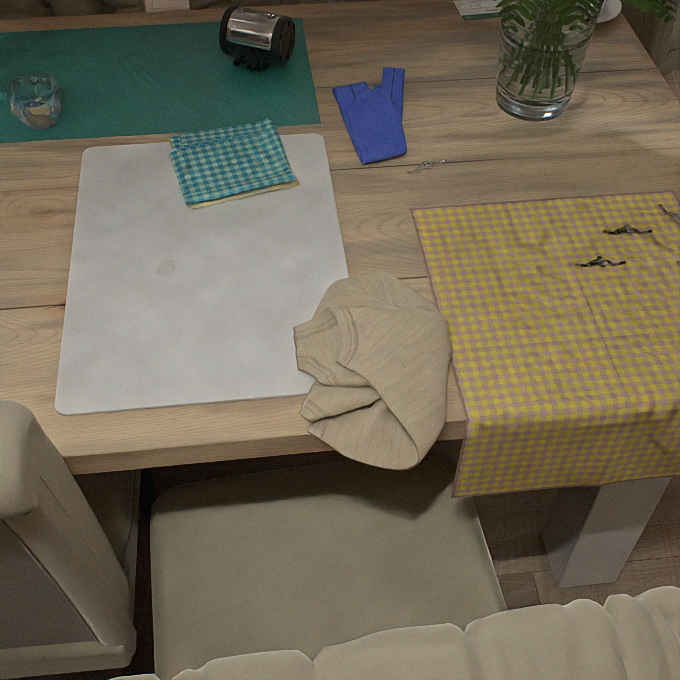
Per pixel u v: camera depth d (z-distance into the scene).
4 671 1.243
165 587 1.243
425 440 1.034
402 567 1.252
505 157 1.401
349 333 1.106
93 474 1.356
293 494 1.333
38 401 1.075
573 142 1.429
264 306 1.178
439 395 1.057
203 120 1.455
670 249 1.264
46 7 1.778
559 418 1.078
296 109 1.478
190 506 1.321
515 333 1.156
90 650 1.233
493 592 1.246
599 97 1.513
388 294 1.182
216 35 1.628
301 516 1.305
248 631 1.190
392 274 1.207
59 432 1.046
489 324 1.166
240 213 1.300
